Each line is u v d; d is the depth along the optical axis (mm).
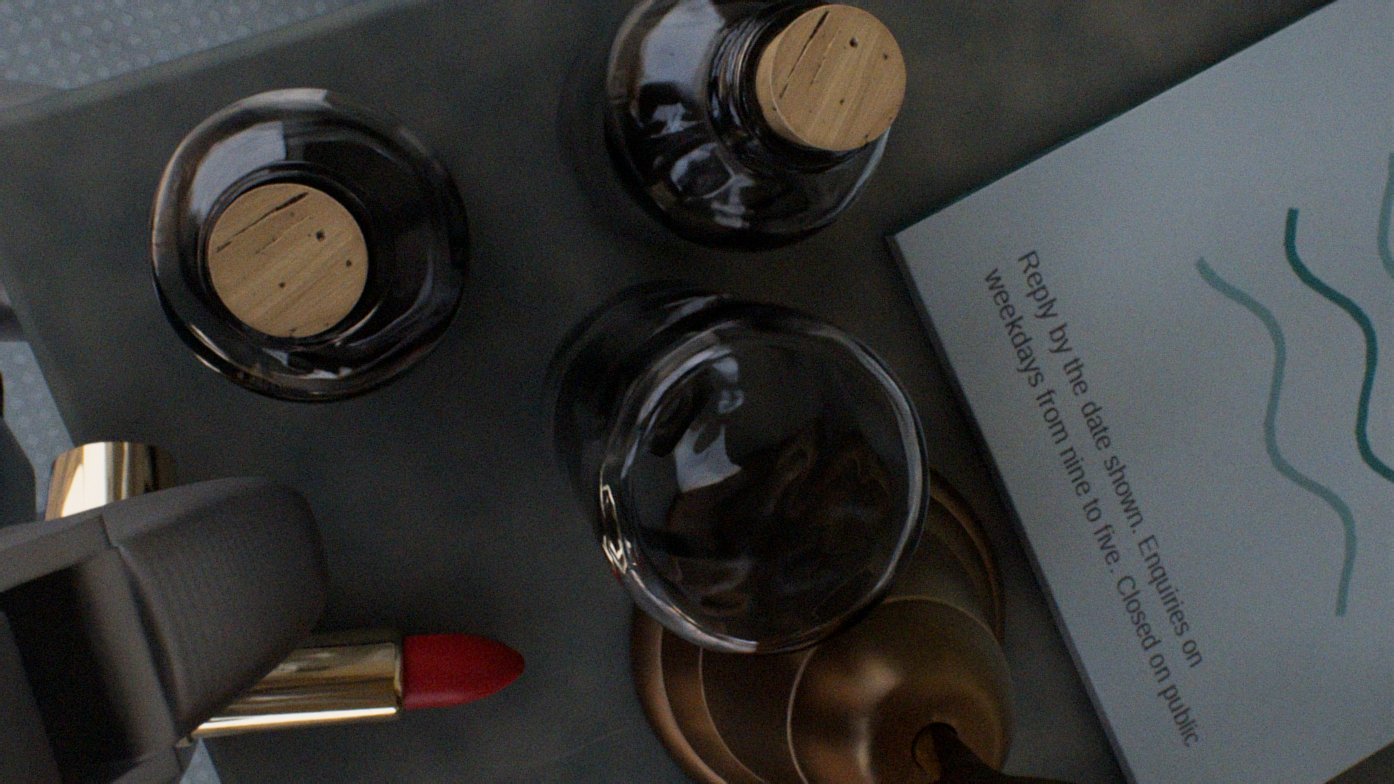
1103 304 256
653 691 246
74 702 124
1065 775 275
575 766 252
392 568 239
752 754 233
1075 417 258
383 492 237
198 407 228
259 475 231
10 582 116
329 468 234
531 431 241
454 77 229
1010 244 250
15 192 217
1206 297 260
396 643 228
